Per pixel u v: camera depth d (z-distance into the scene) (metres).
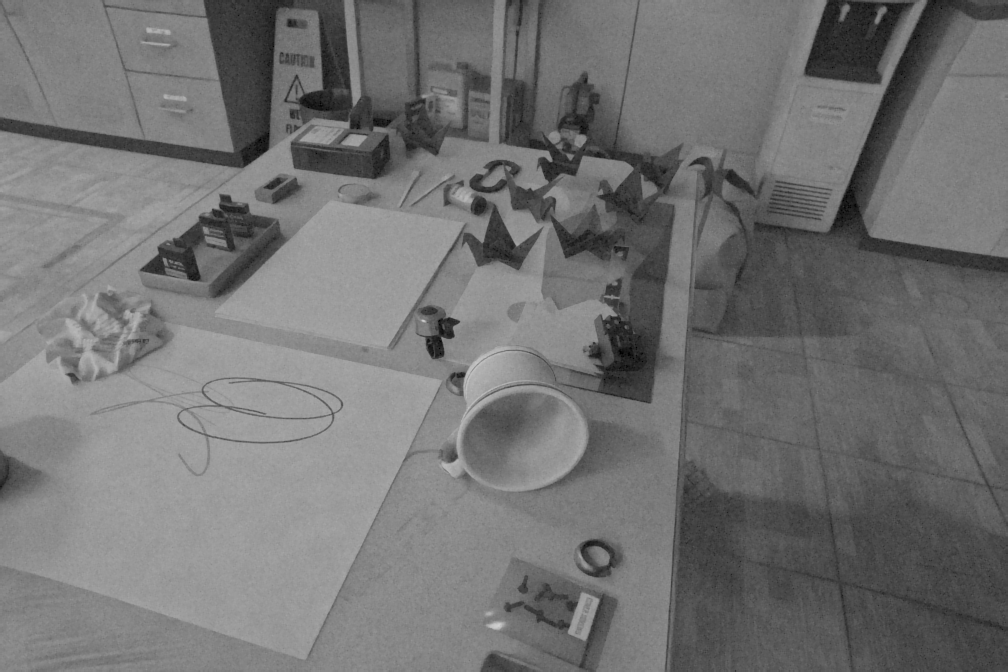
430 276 0.811
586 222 0.865
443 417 0.624
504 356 0.566
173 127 2.792
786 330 2.098
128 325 0.692
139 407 0.621
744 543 1.465
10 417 0.604
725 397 1.840
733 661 1.254
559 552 0.513
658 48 2.682
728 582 1.387
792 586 1.384
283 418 0.616
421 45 2.941
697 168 2.310
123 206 2.604
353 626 0.461
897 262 2.463
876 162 2.502
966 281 2.373
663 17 2.608
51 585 0.476
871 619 1.329
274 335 0.714
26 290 2.132
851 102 2.277
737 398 1.839
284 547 0.508
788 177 2.493
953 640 1.306
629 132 2.921
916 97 2.237
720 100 2.738
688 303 0.794
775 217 2.600
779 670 1.242
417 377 0.667
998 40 1.979
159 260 0.799
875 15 2.172
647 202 0.912
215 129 2.740
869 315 2.181
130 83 2.716
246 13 2.667
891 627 1.318
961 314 2.205
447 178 1.035
